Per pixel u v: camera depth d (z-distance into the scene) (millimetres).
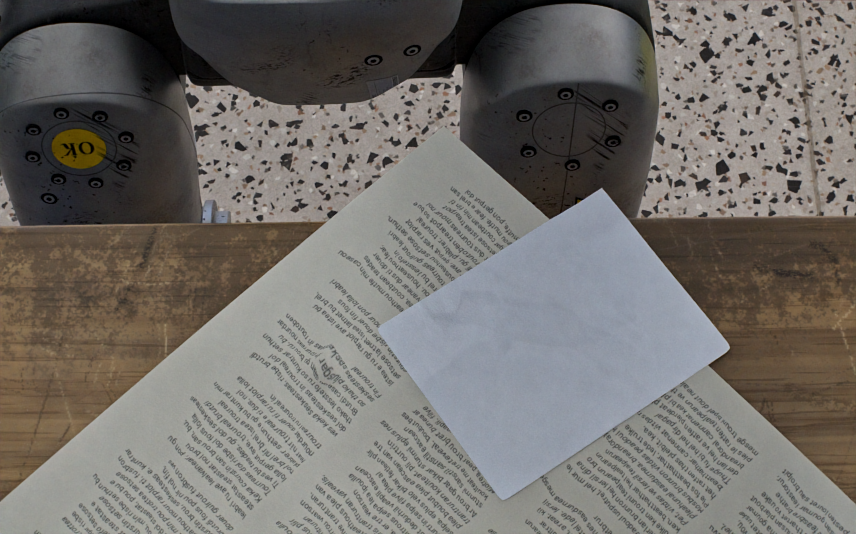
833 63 1660
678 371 609
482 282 622
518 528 589
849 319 618
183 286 622
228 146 1626
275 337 614
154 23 863
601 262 625
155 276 624
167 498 592
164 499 592
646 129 891
